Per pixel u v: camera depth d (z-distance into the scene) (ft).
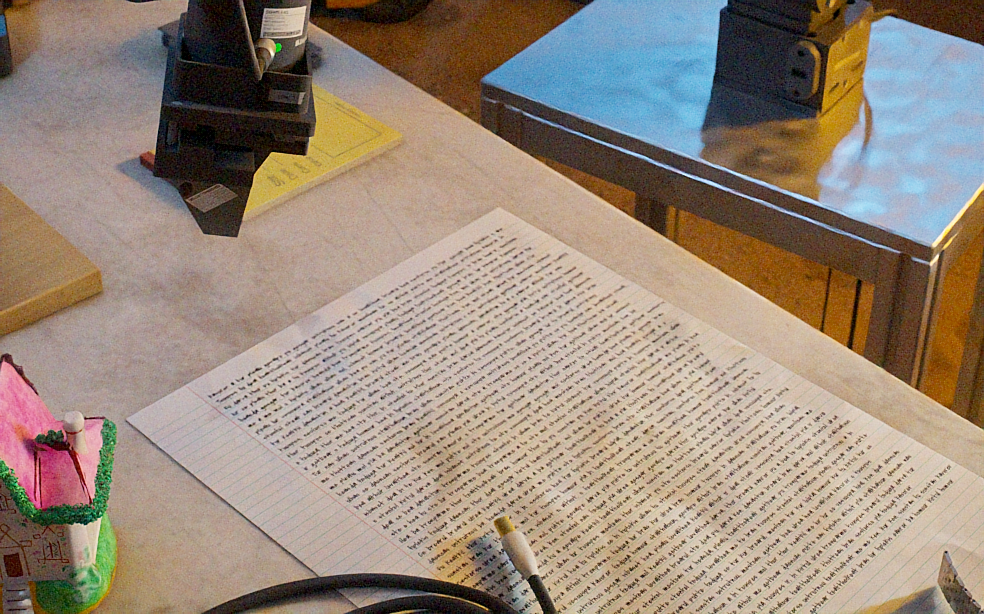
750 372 3.284
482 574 2.821
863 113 4.493
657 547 2.884
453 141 3.966
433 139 3.971
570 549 2.875
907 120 4.469
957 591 2.742
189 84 2.538
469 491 2.987
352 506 2.947
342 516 2.925
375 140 3.918
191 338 3.327
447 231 3.660
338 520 2.917
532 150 4.603
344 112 4.018
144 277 3.489
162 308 3.404
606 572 2.833
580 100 4.510
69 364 3.247
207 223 2.641
